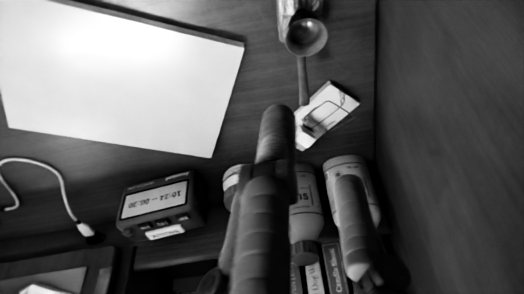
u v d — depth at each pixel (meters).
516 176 0.179
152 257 0.561
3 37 0.368
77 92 0.419
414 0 0.274
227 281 0.148
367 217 0.156
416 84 0.302
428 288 0.383
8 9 0.349
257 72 0.424
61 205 0.579
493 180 0.203
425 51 0.269
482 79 0.195
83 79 0.407
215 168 0.538
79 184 0.546
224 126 0.480
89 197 0.569
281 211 0.101
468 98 0.215
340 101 0.438
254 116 0.470
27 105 0.428
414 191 0.367
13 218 0.596
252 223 0.097
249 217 0.099
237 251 0.094
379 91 0.440
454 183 0.260
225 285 0.147
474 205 0.233
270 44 0.399
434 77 0.261
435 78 0.259
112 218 0.611
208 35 0.386
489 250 0.224
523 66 0.159
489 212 0.215
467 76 0.211
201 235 0.569
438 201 0.301
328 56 0.414
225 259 0.154
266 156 0.123
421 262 0.392
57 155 0.502
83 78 0.406
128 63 0.395
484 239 0.228
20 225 0.610
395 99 0.375
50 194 0.559
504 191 0.193
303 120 0.471
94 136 0.467
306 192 0.502
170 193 0.511
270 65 0.418
